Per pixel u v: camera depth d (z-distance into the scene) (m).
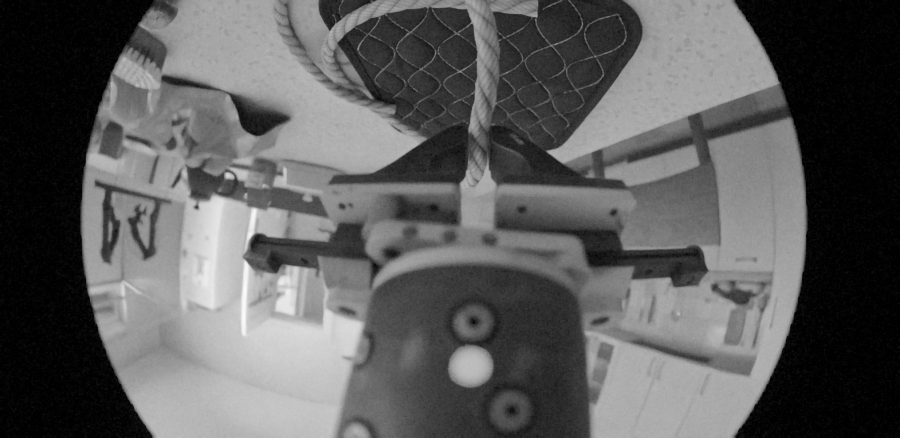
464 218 2.523
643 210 0.482
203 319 2.204
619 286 0.066
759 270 0.591
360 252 0.082
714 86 0.104
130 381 0.826
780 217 0.478
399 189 0.075
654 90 0.145
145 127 0.216
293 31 0.144
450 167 0.121
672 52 0.101
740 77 0.077
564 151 0.301
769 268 0.524
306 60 0.170
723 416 0.538
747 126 0.703
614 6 0.087
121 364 0.856
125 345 1.068
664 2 0.070
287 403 2.267
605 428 1.687
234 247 2.171
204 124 0.270
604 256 0.072
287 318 2.589
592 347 1.876
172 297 1.354
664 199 0.422
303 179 0.552
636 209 0.502
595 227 0.075
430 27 0.137
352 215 0.082
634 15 0.086
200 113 0.258
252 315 2.006
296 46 0.153
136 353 1.251
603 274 0.070
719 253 0.881
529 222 0.076
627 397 1.382
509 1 0.100
